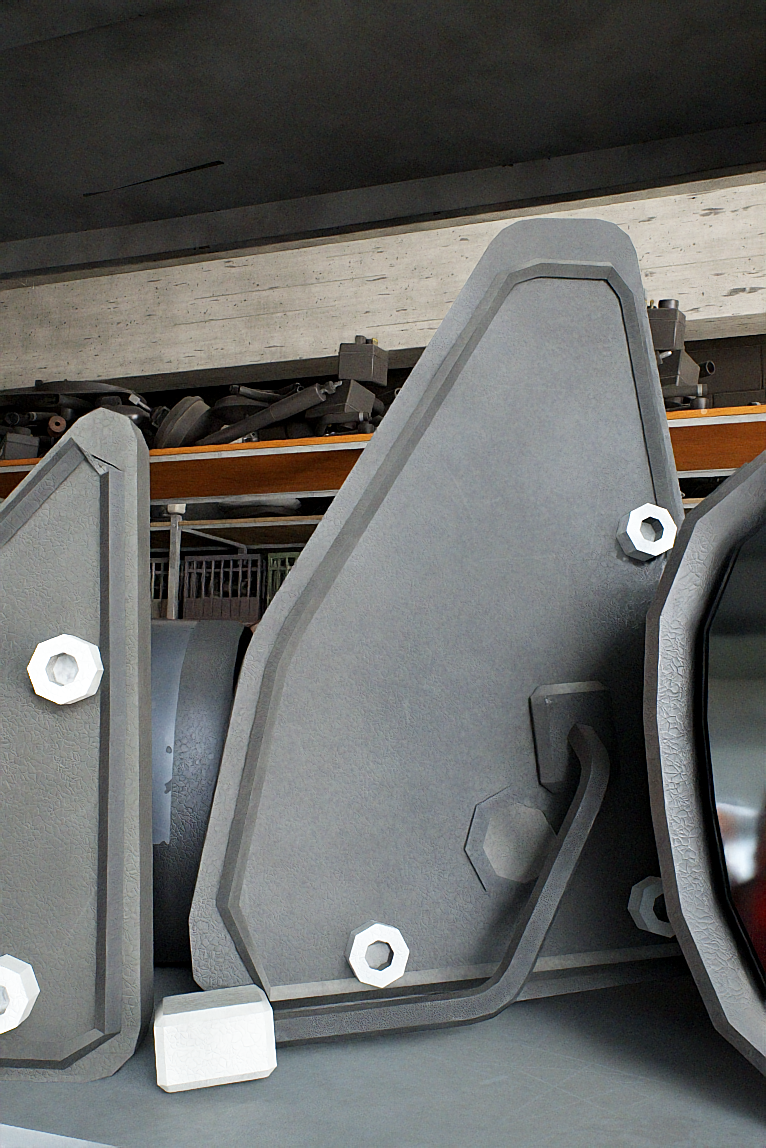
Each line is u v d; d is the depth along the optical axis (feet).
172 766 1.019
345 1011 0.828
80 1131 0.722
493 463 1.058
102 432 0.862
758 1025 0.725
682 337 8.882
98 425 0.862
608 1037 0.940
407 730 0.992
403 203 2.880
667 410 8.652
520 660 1.026
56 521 0.854
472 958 0.965
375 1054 0.887
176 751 1.019
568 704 1.003
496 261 1.100
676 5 2.144
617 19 2.189
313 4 2.157
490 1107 0.774
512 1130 0.733
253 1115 0.754
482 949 0.968
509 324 1.090
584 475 1.075
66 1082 0.812
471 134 2.642
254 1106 0.771
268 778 0.959
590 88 2.434
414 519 1.031
